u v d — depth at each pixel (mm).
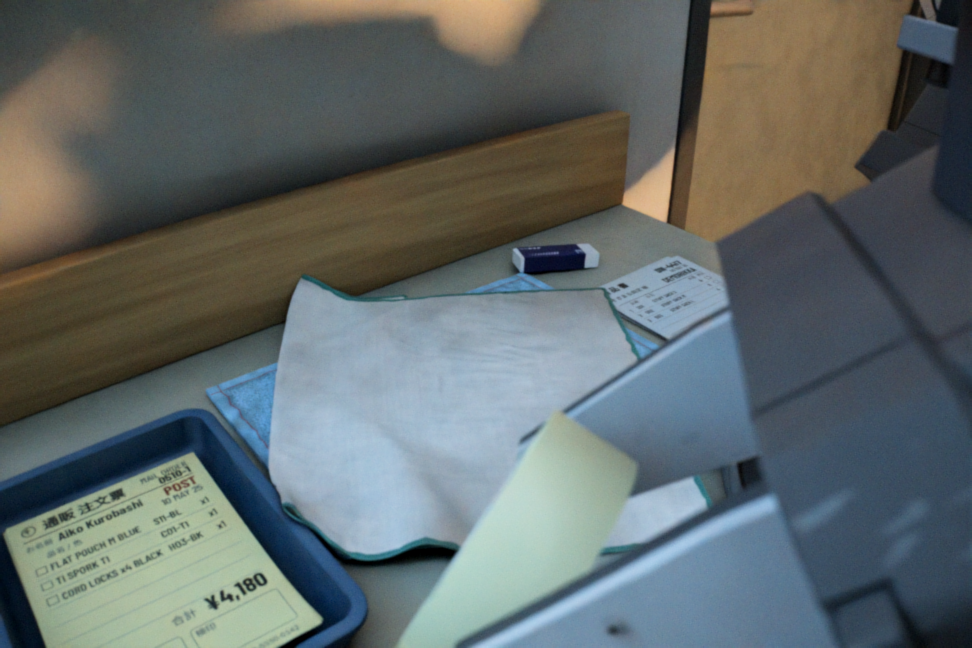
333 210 554
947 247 109
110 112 453
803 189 1340
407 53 574
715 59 1034
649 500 413
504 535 130
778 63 1136
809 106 1244
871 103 1389
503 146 633
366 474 416
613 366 514
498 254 664
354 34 539
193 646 315
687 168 853
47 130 432
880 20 1294
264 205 520
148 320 494
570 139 679
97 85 441
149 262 479
